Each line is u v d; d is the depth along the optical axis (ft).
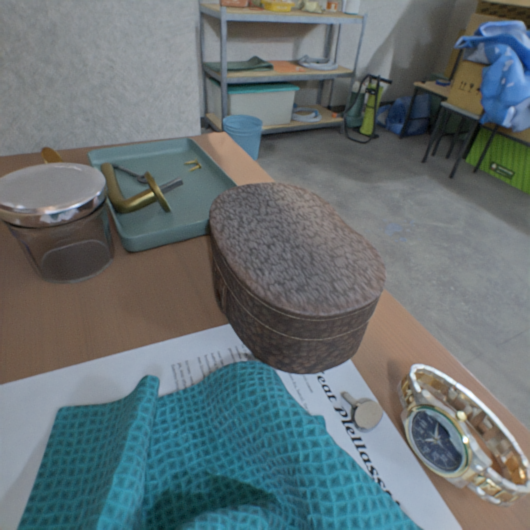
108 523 0.502
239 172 1.650
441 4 10.779
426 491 0.676
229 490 0.645
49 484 0.631
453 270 5.706
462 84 7.622
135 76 1.795
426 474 0.702
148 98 1.885
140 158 1.659
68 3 1.513
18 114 1.668
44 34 1.538
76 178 0.962
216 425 0.721
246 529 0.535
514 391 4.073
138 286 1.037
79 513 0.598
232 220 0.929
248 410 0.668
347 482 0.545
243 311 0.823
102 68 1.710
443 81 9.322
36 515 0.596
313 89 10.533
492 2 8.935
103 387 0.787
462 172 8.714
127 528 0.529
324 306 0.711
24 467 0.656
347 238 0.901
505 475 0.702
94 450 0.677
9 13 1.450
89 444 0.686
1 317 0.915
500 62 6.597
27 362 0.823
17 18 1.470
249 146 7.909
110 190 1.315
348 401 0.792
